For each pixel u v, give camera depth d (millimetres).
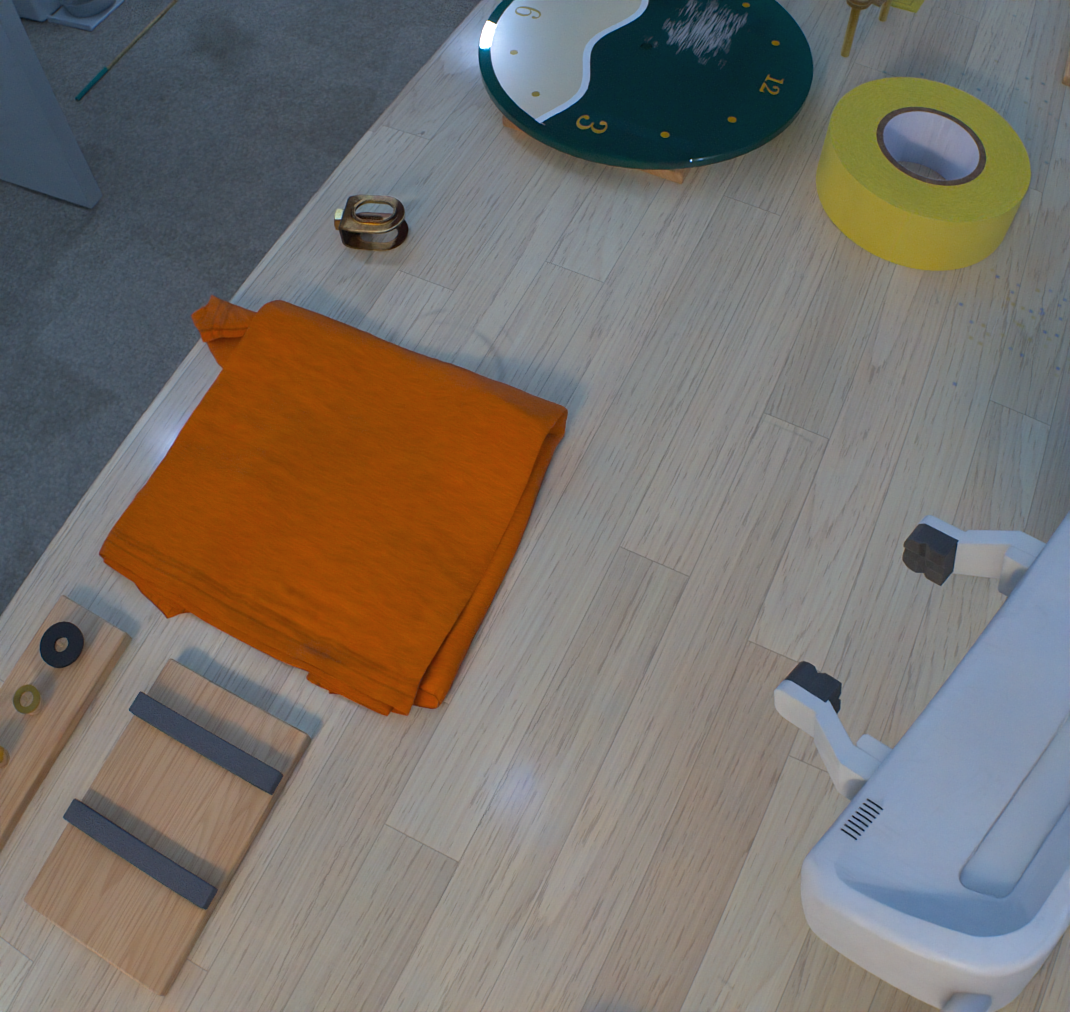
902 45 761
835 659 525
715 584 547
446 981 453
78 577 554
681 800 492
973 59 755
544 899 471
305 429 584
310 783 499
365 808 493
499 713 515
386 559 547
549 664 527
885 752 307
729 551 556
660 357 617
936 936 253
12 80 1454
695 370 612
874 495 570
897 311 632
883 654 526
